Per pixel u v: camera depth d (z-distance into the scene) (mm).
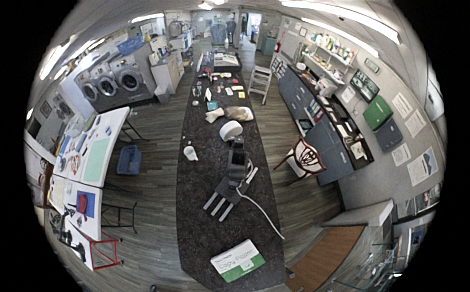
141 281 664
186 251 575
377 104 822
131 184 1535
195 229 671
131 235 1095
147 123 2220
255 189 857
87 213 507
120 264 709
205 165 926
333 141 1433
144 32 5336
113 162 1665
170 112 2414
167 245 1160
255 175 914
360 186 1216
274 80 3457
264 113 2580
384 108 721
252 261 540
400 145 556
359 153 1079
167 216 1393
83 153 836
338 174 1325
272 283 462
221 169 920
